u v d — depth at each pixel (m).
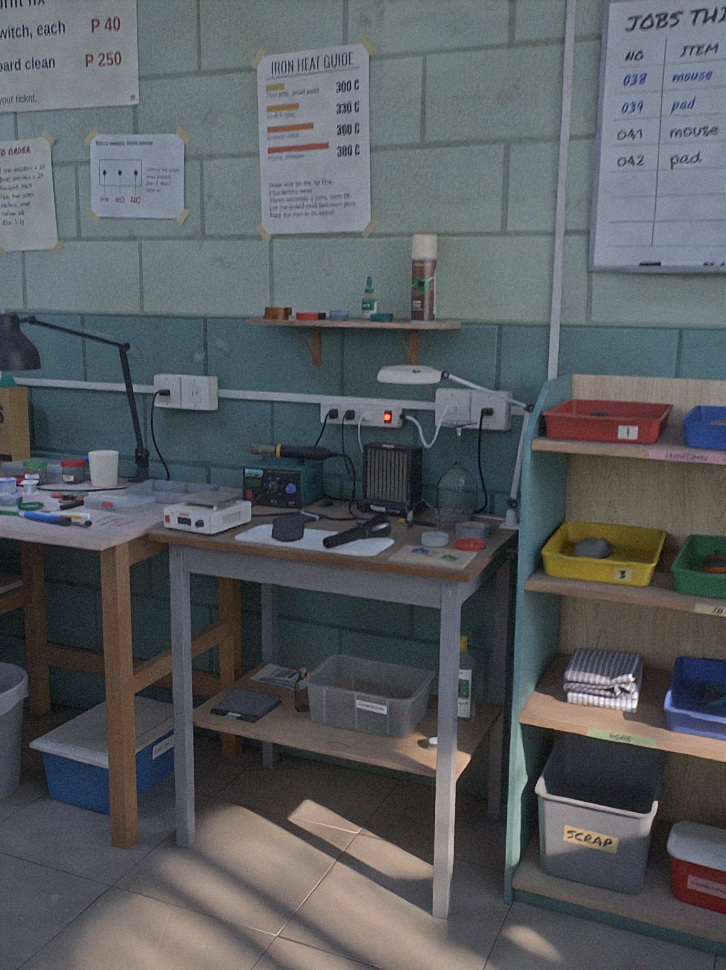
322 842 2.240
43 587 2.853
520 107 2.111
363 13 2.215
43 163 2.637
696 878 1.908
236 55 2.358
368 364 2.358
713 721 1.808
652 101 1.994
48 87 2.583
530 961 1.851
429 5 2.152
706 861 1.886
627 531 2.129
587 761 2.252
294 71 2.302
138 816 2.343
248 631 2.635
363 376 2.369
